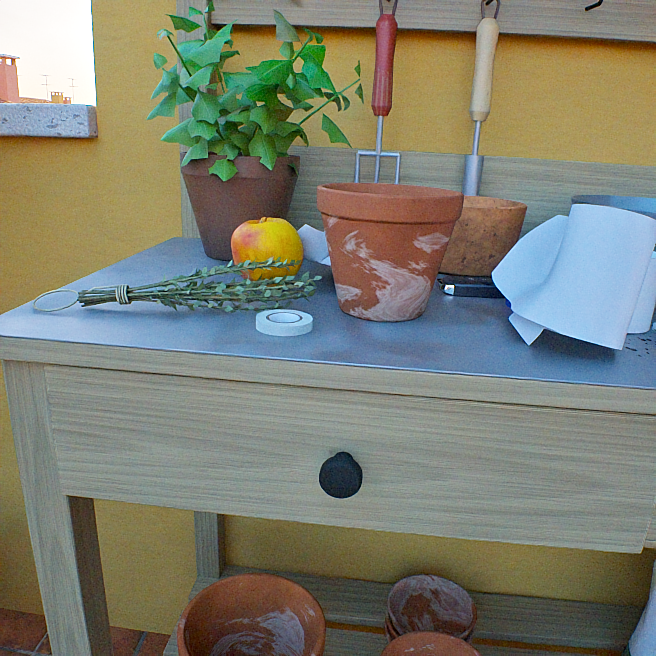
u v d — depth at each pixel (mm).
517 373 402
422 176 812
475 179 767
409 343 452
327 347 436
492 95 799
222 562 1078
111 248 932
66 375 446
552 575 1039
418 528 454
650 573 1016
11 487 1112
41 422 477
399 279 479
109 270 641
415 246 466
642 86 773
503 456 427
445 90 804
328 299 564
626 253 412
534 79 787
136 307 512
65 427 461
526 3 729
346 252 482
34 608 1212
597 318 419
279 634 845
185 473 462
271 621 849
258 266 488
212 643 816
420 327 492
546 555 1027
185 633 745
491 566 1047
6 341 433
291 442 442
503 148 820
